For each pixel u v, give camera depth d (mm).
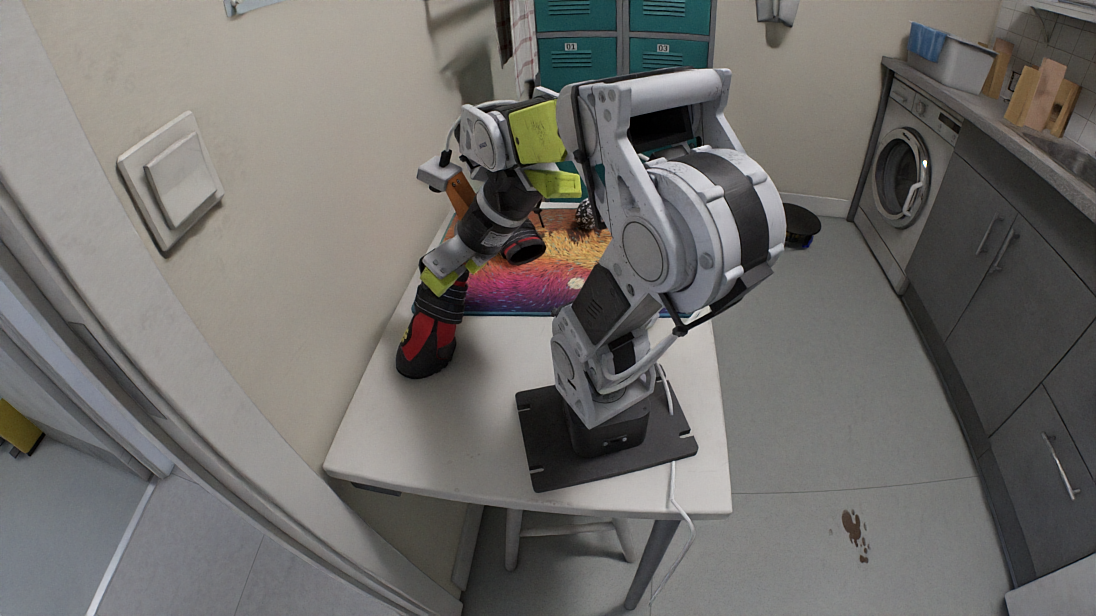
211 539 1061
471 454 485
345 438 501
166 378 262
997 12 1187
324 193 484
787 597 931
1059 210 728
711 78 212
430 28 700
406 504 733
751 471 1209
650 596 983
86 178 180
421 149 739
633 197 233
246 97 331
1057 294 751
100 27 167
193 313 303
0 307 620
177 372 274
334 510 495
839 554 987
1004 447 912
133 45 197
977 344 1097
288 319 437
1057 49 928
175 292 282
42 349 746
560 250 736
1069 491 616
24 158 136
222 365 326
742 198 202
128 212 227
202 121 285
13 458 1170
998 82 1178
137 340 235
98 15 163
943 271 1301
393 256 676
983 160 1025
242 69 316
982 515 956
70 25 147
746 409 1364
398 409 531
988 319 1046
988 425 1002
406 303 670
